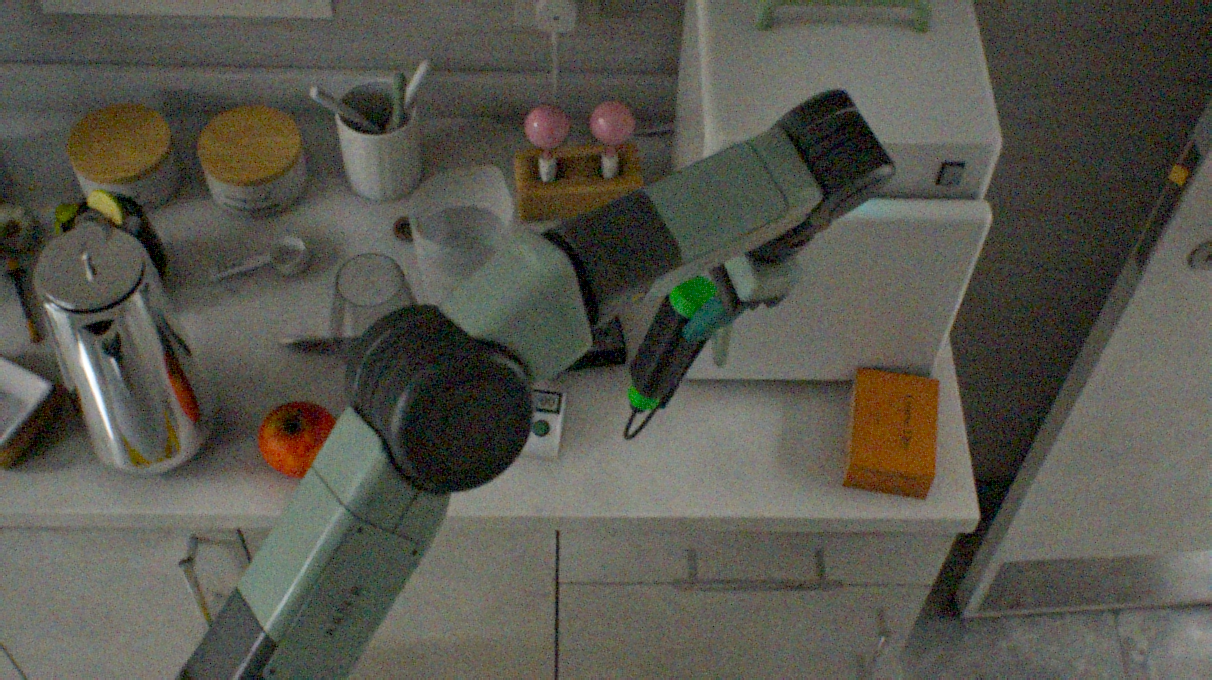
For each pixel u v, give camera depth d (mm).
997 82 1663
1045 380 2162
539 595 1580
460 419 922
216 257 1554
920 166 1257
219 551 1489
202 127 1657
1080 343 2086
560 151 1593
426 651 1696
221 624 965
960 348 2093
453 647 1688
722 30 1299
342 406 1455
